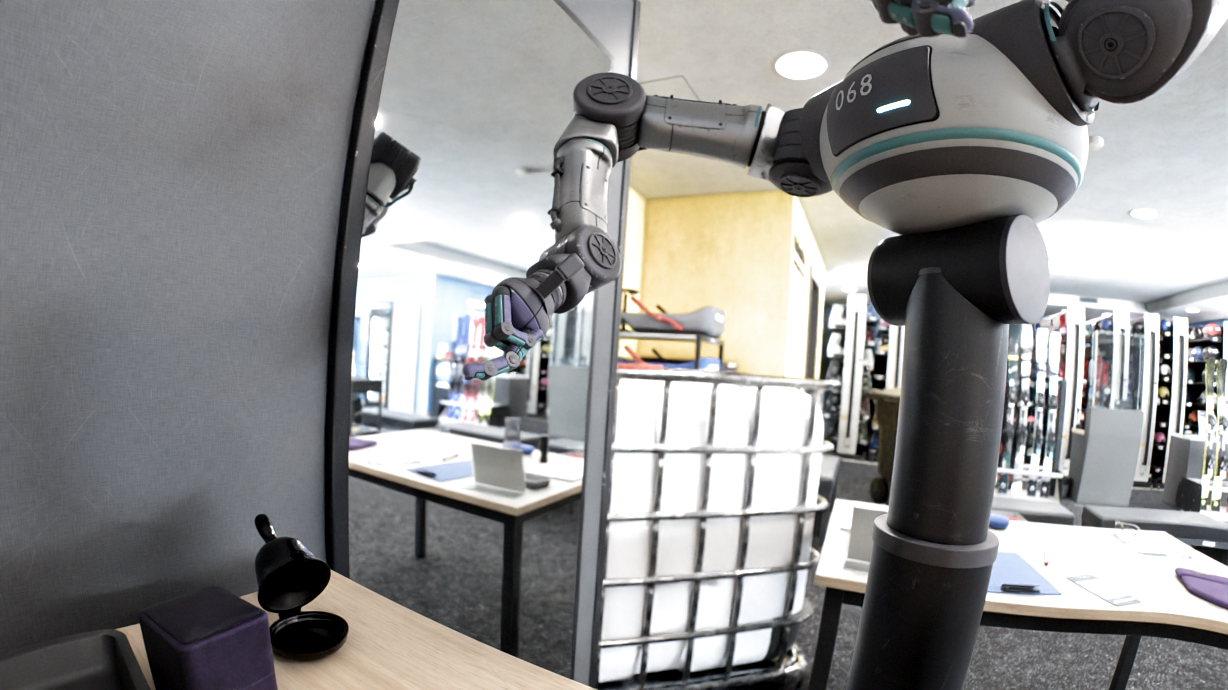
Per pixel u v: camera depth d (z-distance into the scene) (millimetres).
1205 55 1077
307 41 446
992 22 294
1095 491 4277
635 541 1547
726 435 1612
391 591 592
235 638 222
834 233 4349
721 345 3103
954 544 376
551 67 803
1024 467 4481
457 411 682
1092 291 5668
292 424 488
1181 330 4613
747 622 1670
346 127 508
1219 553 1924
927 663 371
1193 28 188
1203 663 1436
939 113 319
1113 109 1506
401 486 602
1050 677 1582
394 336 580
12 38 224
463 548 707
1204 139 1453
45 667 183
